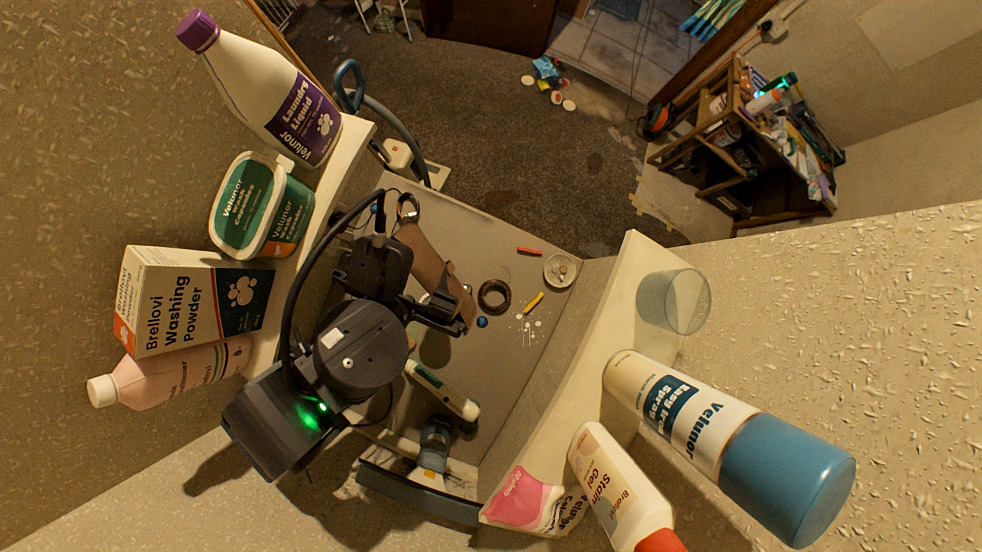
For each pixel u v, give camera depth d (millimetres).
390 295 194
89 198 103
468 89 1628
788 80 607
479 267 680
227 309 244
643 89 1628
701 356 211
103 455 126
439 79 1633
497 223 685
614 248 1581
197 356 217
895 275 57
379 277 192
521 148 1608
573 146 1608
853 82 462
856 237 87
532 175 1601
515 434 566
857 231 87
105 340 140
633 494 131
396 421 665
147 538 117
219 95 194
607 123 1615
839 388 75
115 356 153
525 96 1624
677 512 140
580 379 246
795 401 101
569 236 1585
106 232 127
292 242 304
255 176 242
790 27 522
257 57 157
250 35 185
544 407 508
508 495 231
